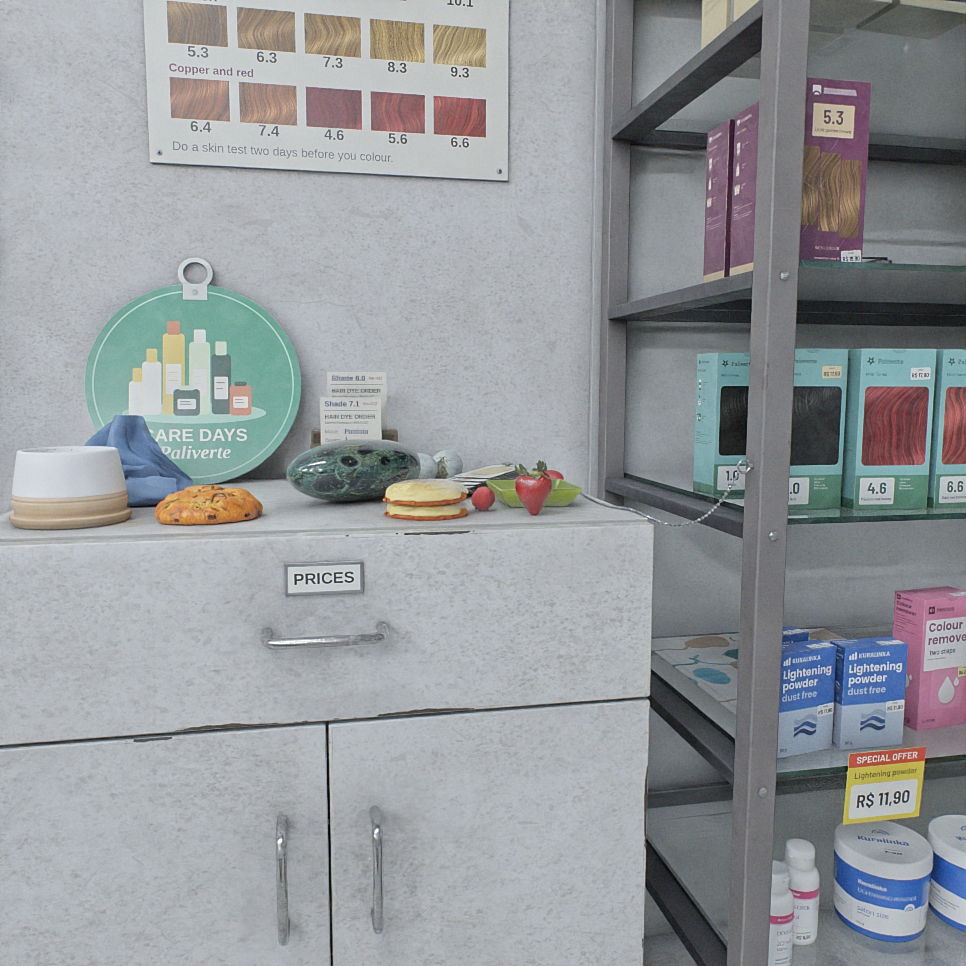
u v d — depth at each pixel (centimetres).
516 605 76.0
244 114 107.8
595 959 81.6
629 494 109.0
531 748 77.8
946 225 128.9
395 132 111.8
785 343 76.0
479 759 76.9
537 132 116.1
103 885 71.4
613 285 115.5
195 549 69.8
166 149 106.5
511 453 120.4
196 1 105.3
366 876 76.0
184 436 105.2
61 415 108.0
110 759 70.4
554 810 79.0
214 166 108.3
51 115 104.0
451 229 115.2
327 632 72.8
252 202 109.7
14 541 68.8
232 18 106.3
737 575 128.4
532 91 115.3
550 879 79.7
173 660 70.5
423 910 77.5
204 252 109.2
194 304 107.8
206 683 71.2
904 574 134.3
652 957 127.5
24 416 107.2
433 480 80.5
